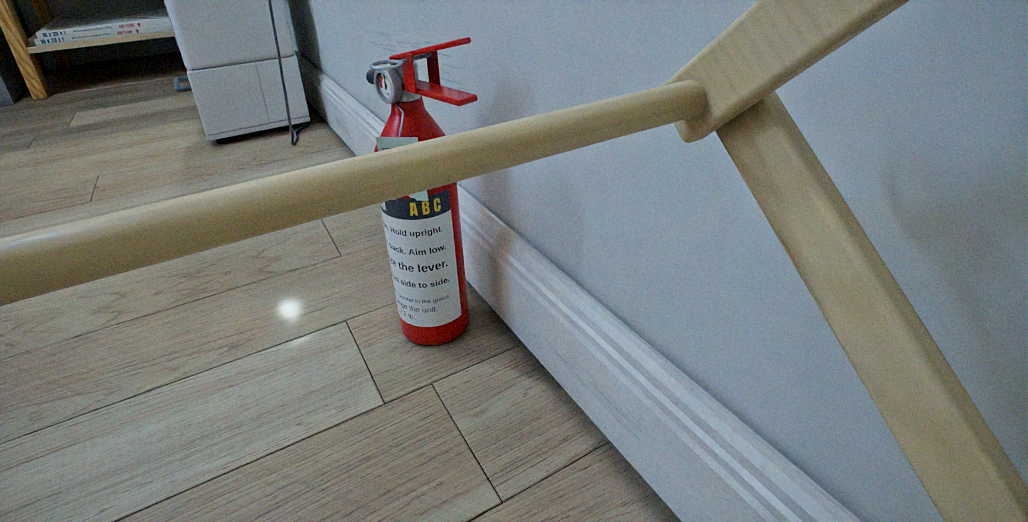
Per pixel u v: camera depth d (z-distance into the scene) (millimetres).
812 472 313
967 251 216
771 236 297
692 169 335
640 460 451
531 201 533
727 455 360
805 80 257
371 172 132
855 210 252
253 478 473
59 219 946
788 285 295
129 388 577
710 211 331
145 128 1390
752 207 303
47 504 461
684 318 377
